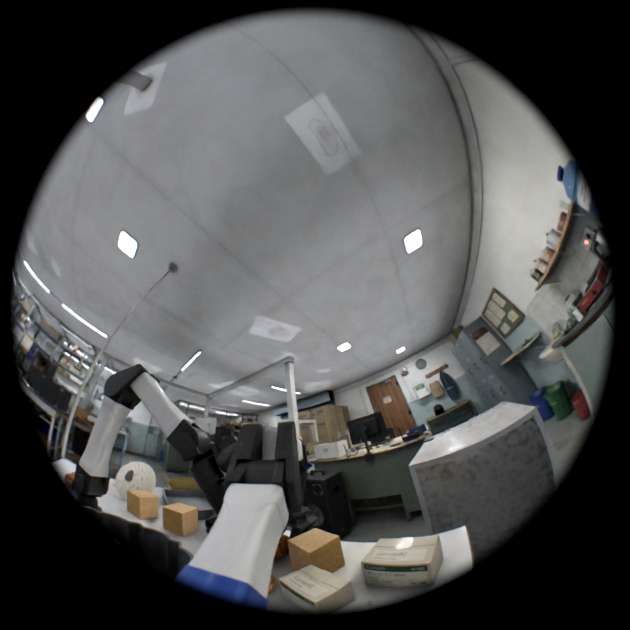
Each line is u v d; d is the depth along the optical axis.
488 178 0.623
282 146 0.670
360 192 0.944
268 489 0.097
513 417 0.201
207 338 1.806
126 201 0.566
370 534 0.506
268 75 0.308
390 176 0.860
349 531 0.600
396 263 1.452
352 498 0.893
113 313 1.169
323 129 0.617
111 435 0.122
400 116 0.527
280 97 0.436
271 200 0.912
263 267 1.276
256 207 0.925
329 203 0.986
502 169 0.444
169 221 0.810
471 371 1.979
